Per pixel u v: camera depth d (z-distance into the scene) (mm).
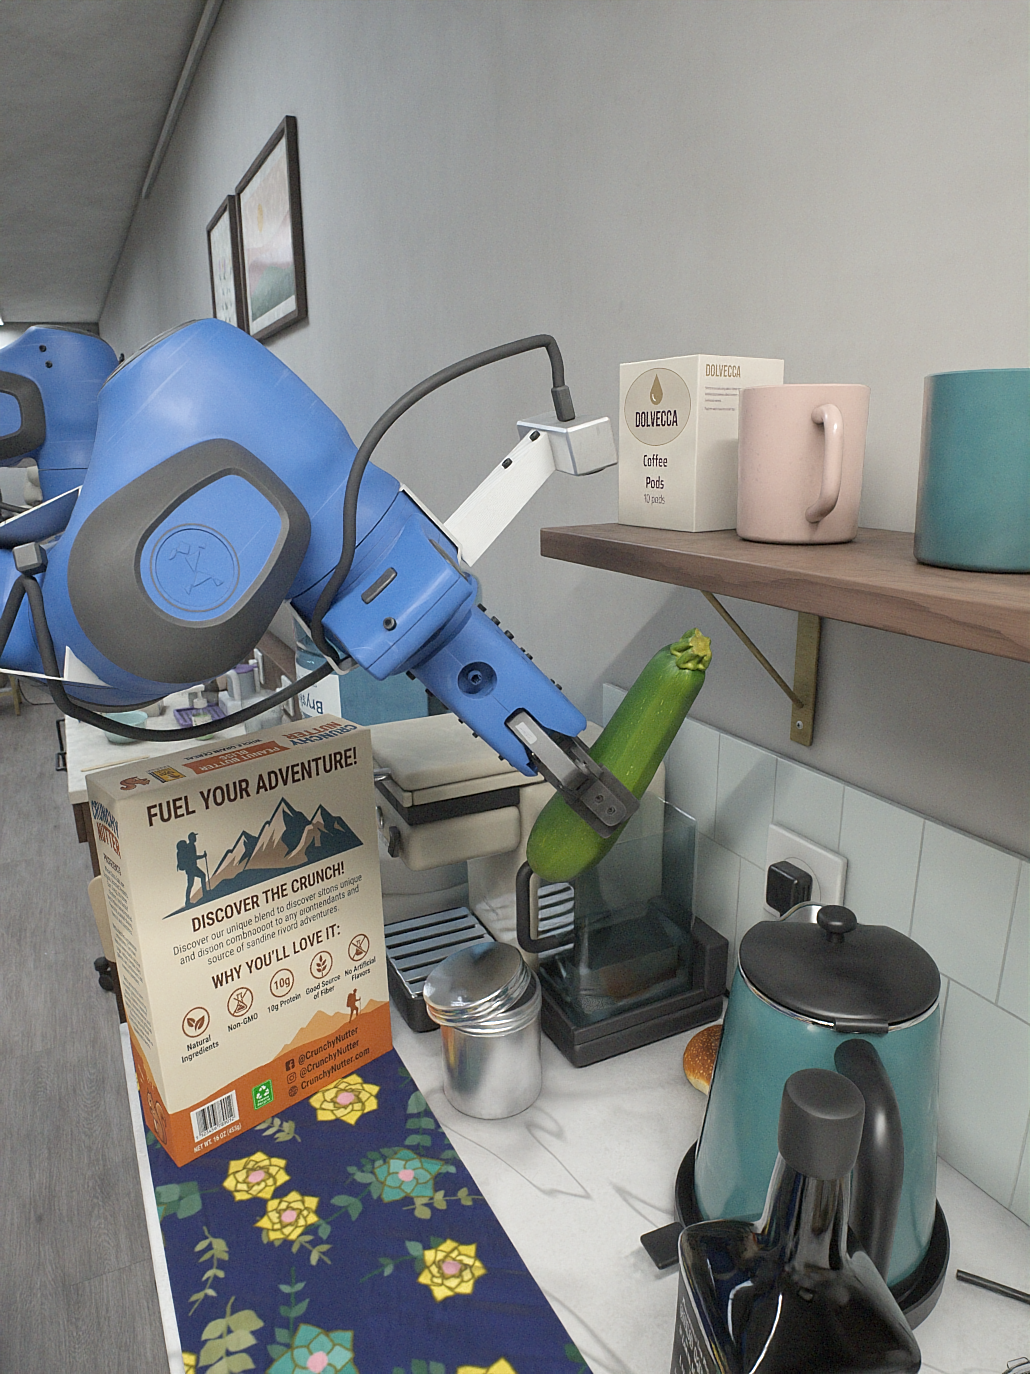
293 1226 596
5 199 4217
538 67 940
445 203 1194
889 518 622
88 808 1797
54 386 785
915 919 637
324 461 421
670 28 745
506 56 996
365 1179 637
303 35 1653
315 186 1704
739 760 792
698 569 509
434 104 1182
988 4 496
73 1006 2295
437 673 463
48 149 3547
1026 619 334
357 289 1562
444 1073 714
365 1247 579
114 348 6958
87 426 802
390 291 1421
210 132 2551
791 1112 342
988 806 581
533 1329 521
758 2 653
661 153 782
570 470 454
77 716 419
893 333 596
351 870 710
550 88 926
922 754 625
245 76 2096
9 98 2993
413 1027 792
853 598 410
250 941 655
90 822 1805
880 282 599
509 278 1065
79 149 3572
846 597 413
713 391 596
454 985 696
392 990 833
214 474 373
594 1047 743
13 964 2486
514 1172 643
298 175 1791
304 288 1849
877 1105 426
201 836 612
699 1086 714
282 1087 700
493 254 1092
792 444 517
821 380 659
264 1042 680
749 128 683
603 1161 651
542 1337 515
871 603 401
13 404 770
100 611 354
